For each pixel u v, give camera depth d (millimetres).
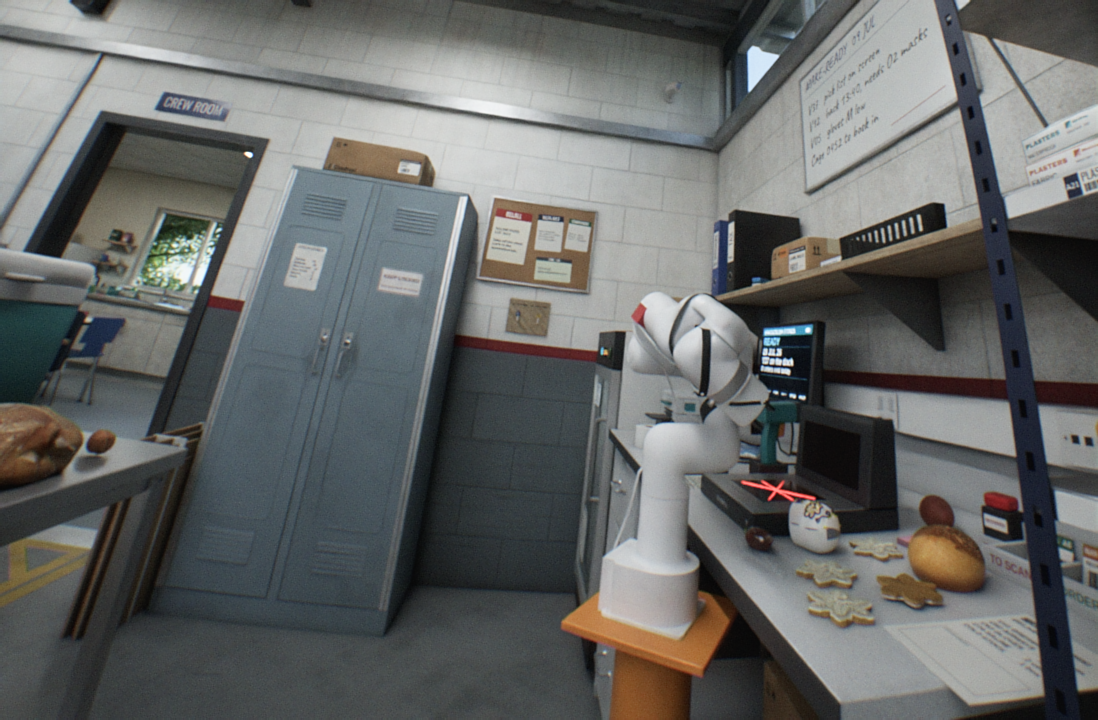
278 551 1646
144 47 2724
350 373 1965
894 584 582
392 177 2416
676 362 729
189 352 2190
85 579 1350
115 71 2672
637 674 597
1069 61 919
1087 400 765
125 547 773
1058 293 864
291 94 2855
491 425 2363
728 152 3060
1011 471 853
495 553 2124
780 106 2391
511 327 2574
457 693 1374
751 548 730
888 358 1313
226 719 1124
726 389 702
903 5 1500
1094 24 636
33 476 607
